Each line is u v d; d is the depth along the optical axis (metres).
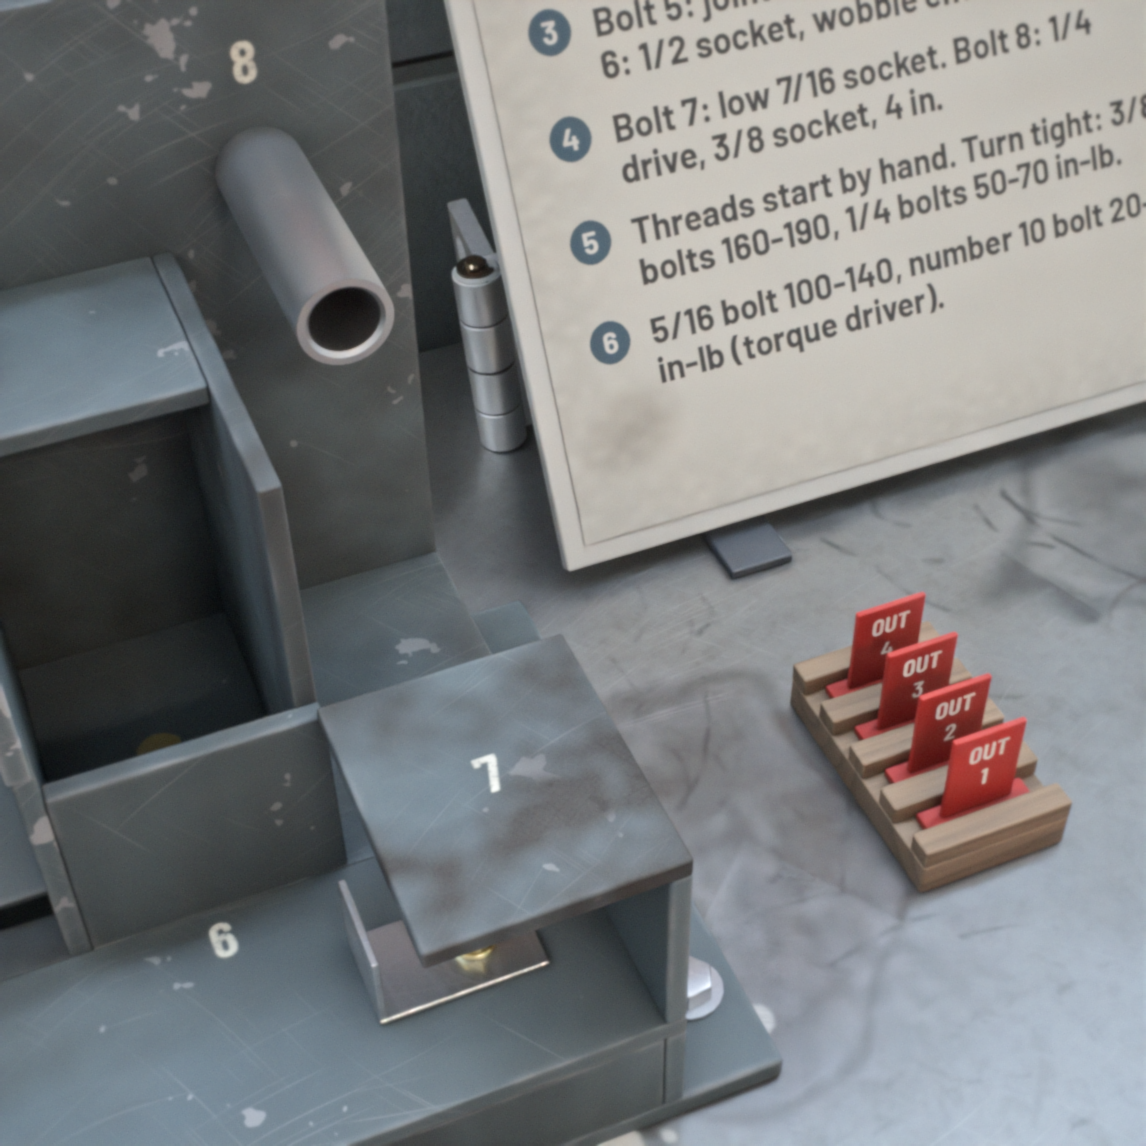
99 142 0.458
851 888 0.549
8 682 0.443
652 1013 0.465
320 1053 0.458
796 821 0.567
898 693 0.565
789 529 0.665
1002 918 0.540
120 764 0.449
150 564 0.550
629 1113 0.483
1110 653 0.618
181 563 0.554
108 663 0.557
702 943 0.526
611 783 0.437
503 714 0.453
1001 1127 0.491
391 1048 0.459
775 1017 0.517
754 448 0.650
